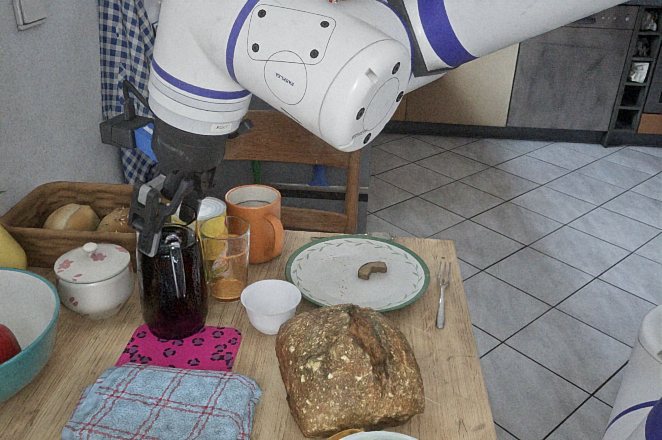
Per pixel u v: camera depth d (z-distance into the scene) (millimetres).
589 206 2856
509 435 1587
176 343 726
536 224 2673
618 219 2742
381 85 467
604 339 1960
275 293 779
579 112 3497
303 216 1300
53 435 599
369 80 448
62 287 729
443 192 2948
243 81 509
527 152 3479
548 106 3494
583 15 486
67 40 1113
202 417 579
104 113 1281
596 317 2066
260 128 1250
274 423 622
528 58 3377
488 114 3541
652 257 2443
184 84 540
